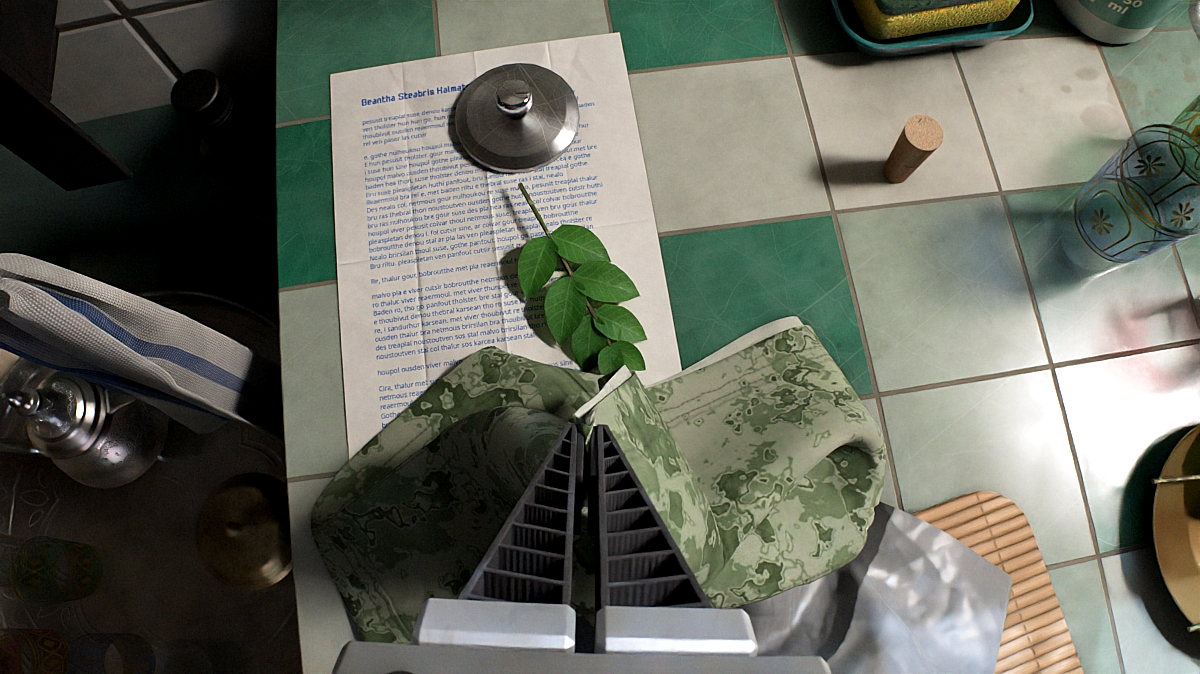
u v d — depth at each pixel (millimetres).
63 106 531
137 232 739
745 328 403
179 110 451
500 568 170
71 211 676
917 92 438
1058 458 383
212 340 383
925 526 365
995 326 402
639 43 446
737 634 136
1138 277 408
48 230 701
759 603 341
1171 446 384
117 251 741
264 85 557
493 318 404
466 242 415
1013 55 445
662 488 269
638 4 454
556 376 379
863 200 420
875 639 322
